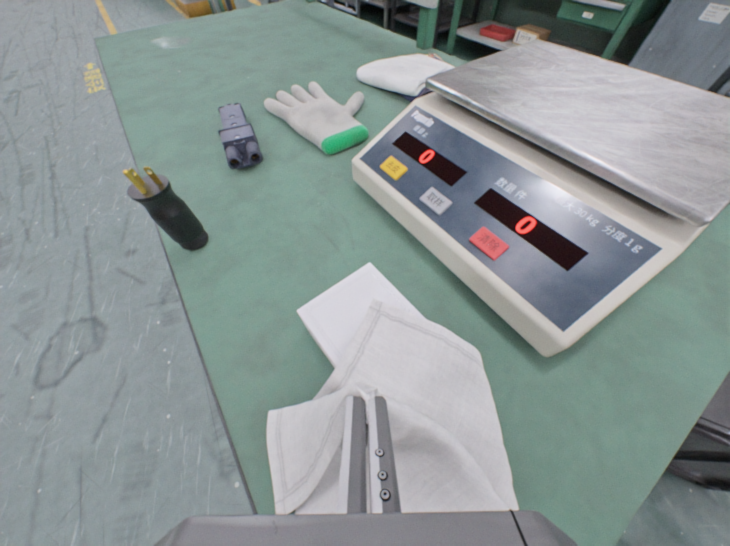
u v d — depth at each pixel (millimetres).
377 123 458
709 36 1563
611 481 184
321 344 205
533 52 342
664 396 213
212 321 258
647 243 198
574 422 204
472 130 283
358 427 109
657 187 193
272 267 293
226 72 597
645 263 194
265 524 64
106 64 644
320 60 624
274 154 413
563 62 322
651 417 205
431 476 174
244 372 231
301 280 283
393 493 82
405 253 300
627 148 220
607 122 244
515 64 321
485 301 250
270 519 65
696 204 182
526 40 2361
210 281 284
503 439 199
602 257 205
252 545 60
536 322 210
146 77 593
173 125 471
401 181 295
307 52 655
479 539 62
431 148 294
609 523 172
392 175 299
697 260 286
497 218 244
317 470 154
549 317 206
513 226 236
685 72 1700
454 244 252
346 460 93
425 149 296
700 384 217
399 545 61
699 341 237
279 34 738
